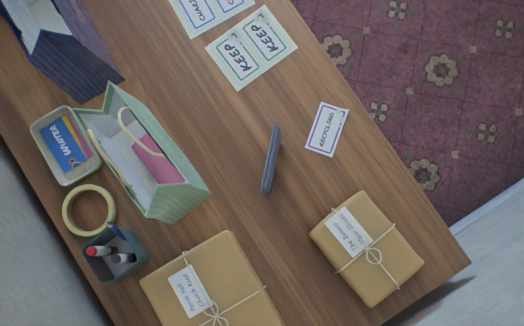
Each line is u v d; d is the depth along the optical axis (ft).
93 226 3.779
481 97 6.202
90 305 3.777
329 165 3.754
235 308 3.399
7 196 3.600
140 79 3.884
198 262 3.442
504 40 6.265
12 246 3.242
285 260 3.695
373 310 3.632
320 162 3.760
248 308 3.396
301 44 3.861
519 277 3.073
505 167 6.101
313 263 3.684
